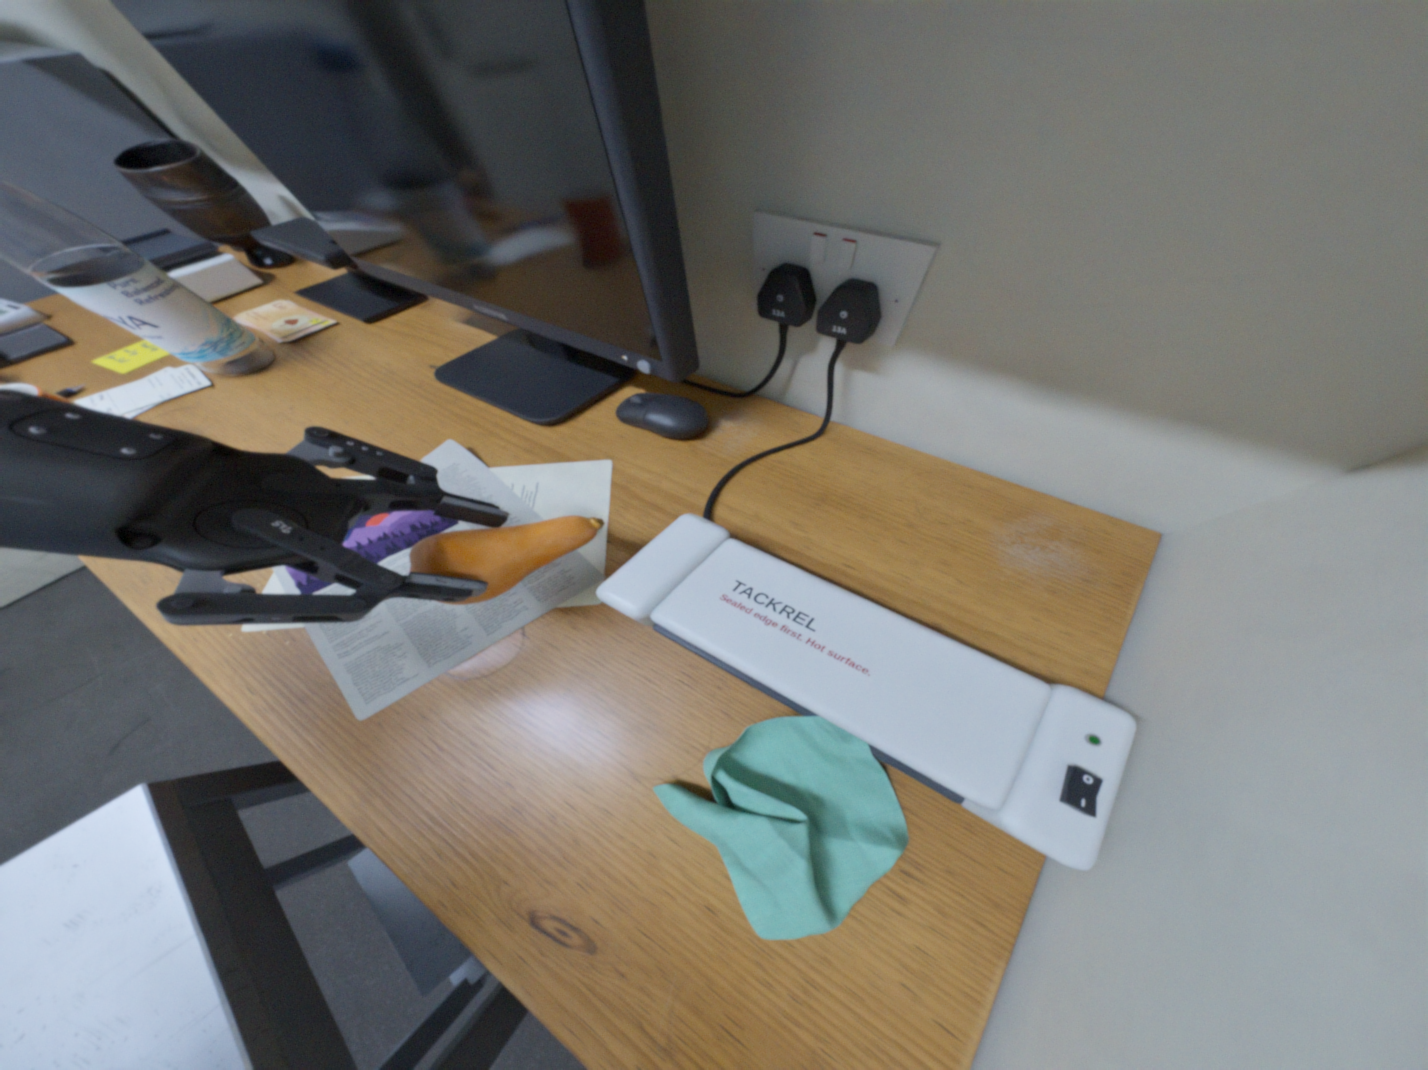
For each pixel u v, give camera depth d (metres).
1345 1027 0.126
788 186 0.277
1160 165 0.191
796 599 0.261
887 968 0.212
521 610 0.326
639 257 0.252
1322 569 0.230
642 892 0.231
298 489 0.183
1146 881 0.196
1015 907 0.225
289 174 0.370
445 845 0.244
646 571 0.272
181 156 0.578
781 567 0.274
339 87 0.251
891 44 0.199
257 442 0.443
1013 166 0.215
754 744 0.268
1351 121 0.158
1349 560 0.221
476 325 0.568
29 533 0.133
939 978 0.210
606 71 0.174
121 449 0.140
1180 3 0.155
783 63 0.224
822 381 0.419
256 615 0.160
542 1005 0.207
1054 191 0.216
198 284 0.589
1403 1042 0.116
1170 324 0.240
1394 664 0.175
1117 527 0.363
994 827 0.245
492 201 0.271
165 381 0.501
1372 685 0.177
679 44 0.239
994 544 0.356
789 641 0.246
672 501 0.388
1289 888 0.156
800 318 0.334
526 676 0.299
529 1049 0.650
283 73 0.264
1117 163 0.197
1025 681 0.231
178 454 0.151
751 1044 0.199
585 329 0.350
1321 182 0.173
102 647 1.033
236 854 0.275
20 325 0.580
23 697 0.967
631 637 0.314
